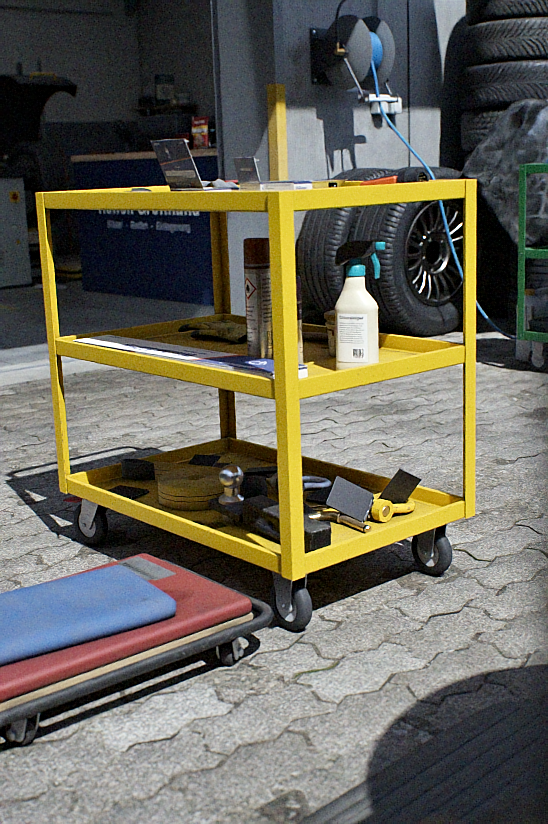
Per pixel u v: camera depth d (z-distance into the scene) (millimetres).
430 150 5973
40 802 1526
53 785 1569
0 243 8093
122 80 11418
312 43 5312
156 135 6230
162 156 2034
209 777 1574
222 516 2278
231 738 1676
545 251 4193
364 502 2232
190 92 10977
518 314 4333
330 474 2554
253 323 2214
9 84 8531
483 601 2154
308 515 2249
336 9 5393
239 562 2411
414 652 1946
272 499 2407
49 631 1742
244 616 1920
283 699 1792
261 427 3626
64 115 11042
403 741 1651
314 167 5444
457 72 6025
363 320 2067
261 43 5220
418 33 5786
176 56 11048
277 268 1835
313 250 5258
